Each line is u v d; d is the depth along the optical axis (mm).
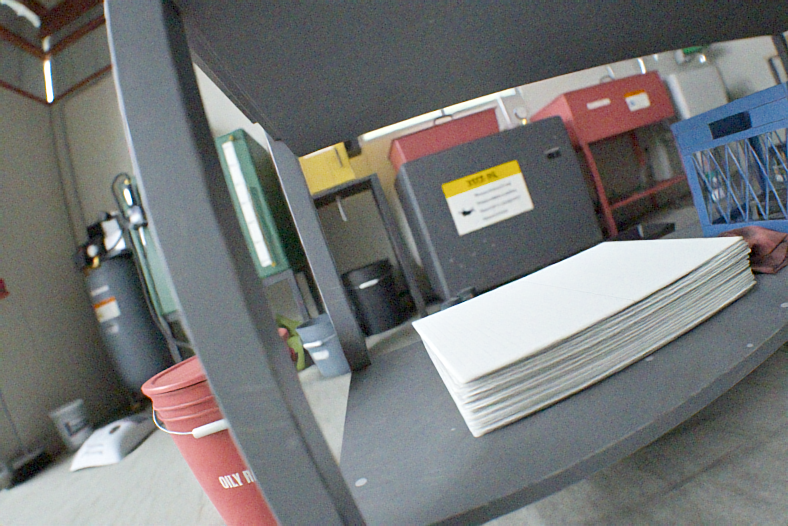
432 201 1935
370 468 441
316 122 675
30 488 1149
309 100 567
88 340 2295
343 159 2118
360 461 465
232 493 617
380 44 466
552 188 1955
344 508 263
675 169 2620
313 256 864
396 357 860
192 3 265
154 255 1912
